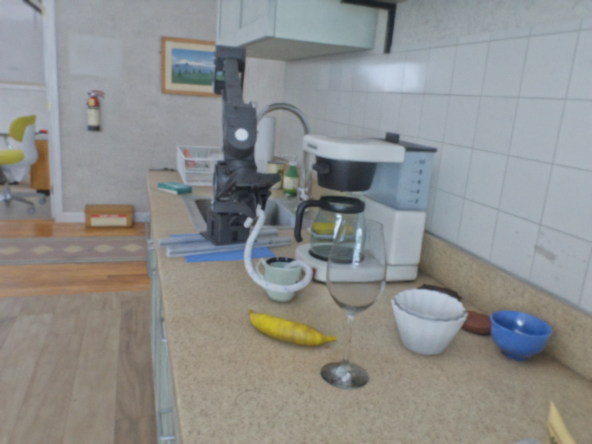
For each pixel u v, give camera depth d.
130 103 4.470
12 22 6.289
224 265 1.111
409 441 0.578
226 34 1.991
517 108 0.915
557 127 0.828
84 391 2.096
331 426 0.593
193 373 0.681
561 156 0.821
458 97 1.081
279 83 2.423
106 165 4.541
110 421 1.924
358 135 1.563
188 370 0.688
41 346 2.419
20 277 3.223
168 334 0.787
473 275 0.992
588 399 0.693
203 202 1.771
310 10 1.379
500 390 0.698
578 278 0.790
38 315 2.730
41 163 5.364
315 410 0.621
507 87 0.939
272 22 1.357
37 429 1.849
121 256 3.749
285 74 2.311
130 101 4.466
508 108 0.937
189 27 4.462
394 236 1.051
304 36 1.392
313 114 1.953
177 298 0.919
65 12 4.136
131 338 2.562
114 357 2.373
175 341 0.763
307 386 0.672
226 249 1.204
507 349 0.775
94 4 4.186
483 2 1.009
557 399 0.687
